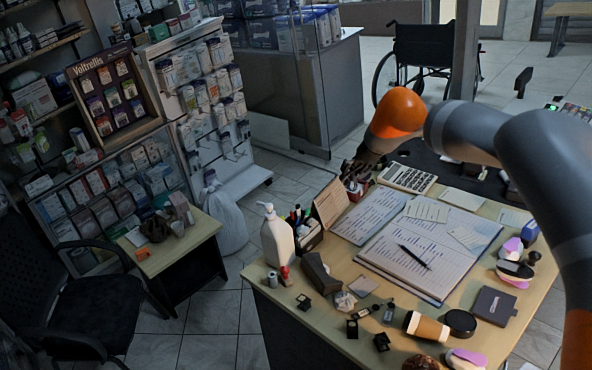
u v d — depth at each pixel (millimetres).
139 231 2148
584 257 433
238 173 2967
